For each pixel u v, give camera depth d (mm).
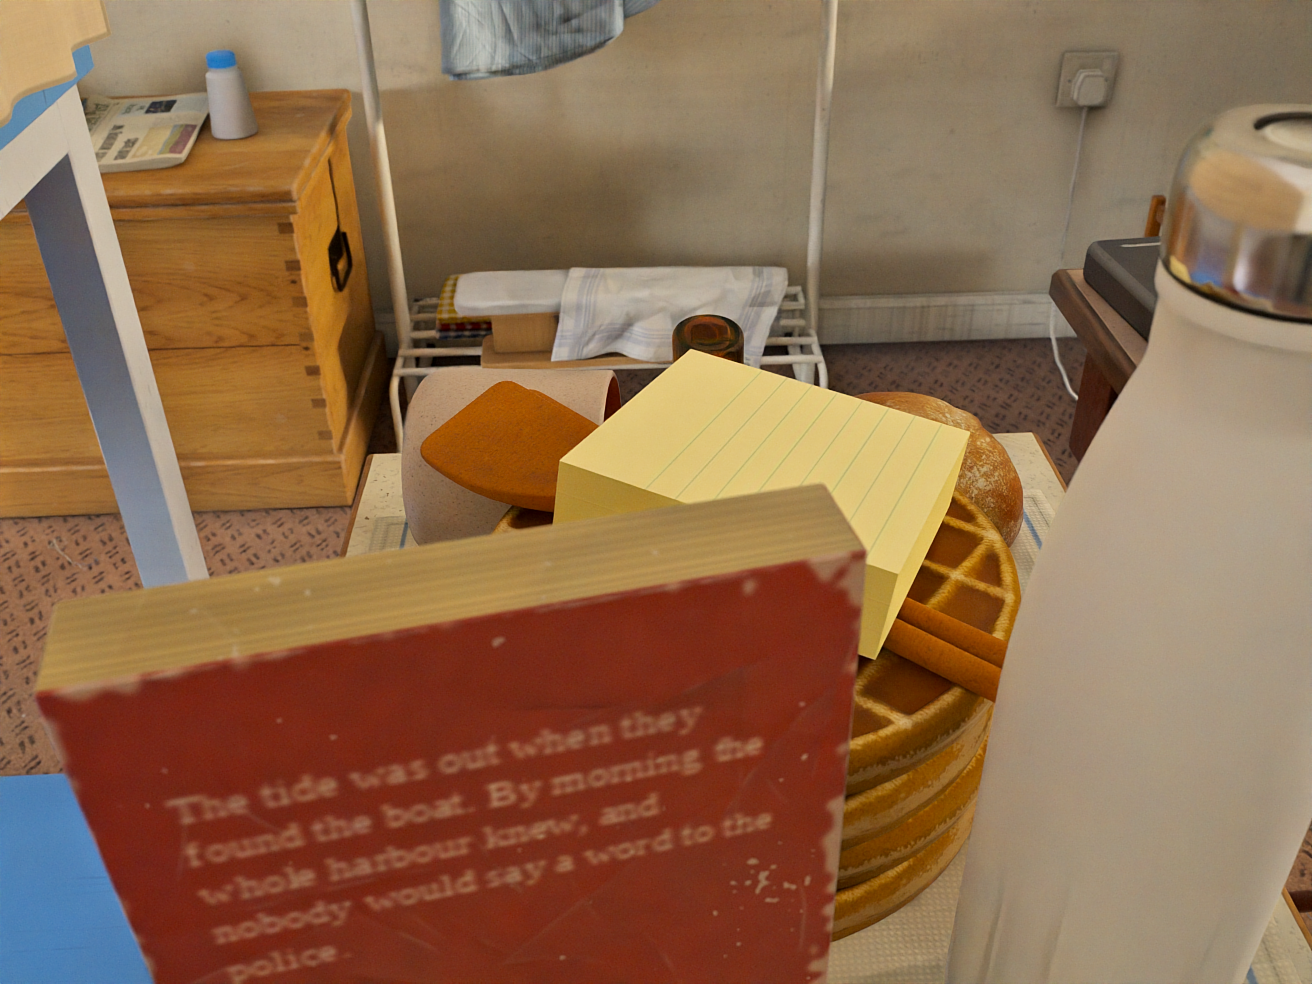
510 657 192
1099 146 2056
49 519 1810
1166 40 1962
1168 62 1982
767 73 1968
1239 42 1968
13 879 994
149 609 190
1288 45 1973
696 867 231
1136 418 228
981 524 418
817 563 197
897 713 346
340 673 186
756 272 1838
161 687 179
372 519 558
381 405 2068
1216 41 1966
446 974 230
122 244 1596
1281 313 198
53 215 771
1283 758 236
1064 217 2125
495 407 449
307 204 1668
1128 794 245
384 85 1955
